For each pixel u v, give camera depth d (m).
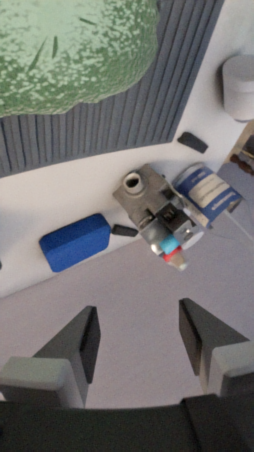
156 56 0.157
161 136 0.244
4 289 0.299
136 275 0.417
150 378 0.294
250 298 0.446
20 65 0.103
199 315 0.081
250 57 0.194
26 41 0.093
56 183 0.214
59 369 0.051
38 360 0.054
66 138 0.174
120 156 0.242
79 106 0.156
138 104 0.188
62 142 0.173
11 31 0.084
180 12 0.131
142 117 0.204
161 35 0.143
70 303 0.346
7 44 0.089
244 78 0.192
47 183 0.207
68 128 0.168
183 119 0.254
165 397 0.278
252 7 0.157
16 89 0.113
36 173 0.189
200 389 0.295
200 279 0.449
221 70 0.218
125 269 0.420
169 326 0.361
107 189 0.274
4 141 0.140
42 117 0.147
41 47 0.101
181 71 0.184
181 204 0.286
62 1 0.085
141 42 0.133
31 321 0.308
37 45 0.099
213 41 0.177
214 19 0.150
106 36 0.117
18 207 0.206
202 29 0.154
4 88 0.108
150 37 0.133
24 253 0.267
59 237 0.264
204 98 0.244
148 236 0.251
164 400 0.274
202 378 0.067
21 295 0.331
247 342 0.054
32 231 0.246
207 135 0.316
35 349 0.282
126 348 0.319
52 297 0.344
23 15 0.081
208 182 0.336
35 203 0.217
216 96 0.253
